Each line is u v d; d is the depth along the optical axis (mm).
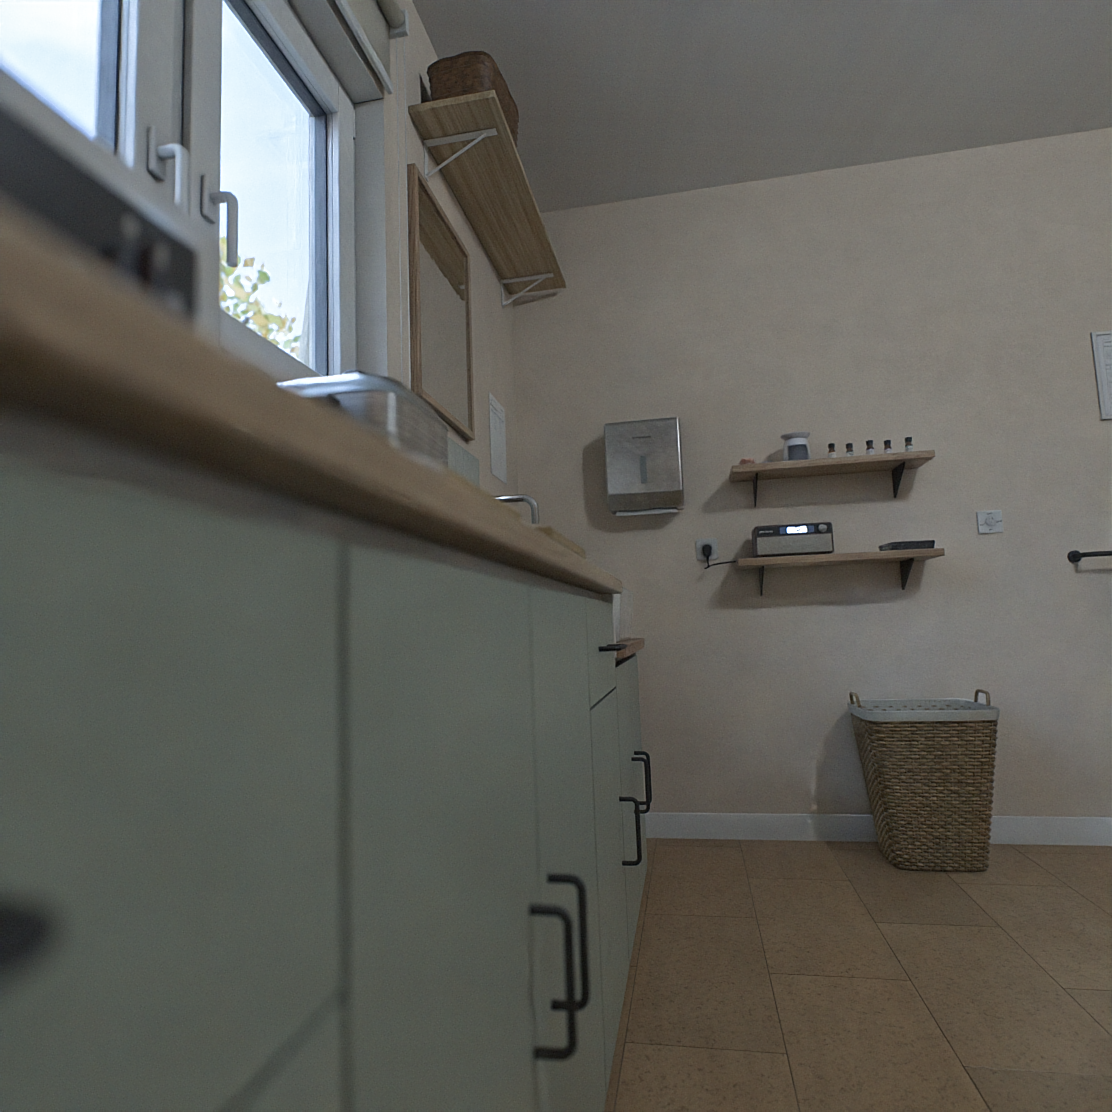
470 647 526
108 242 310
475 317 2357
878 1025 1357
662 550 2699
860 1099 1151
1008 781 2402
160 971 212
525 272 2686
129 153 957
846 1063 1246
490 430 2451
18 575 174
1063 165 2555
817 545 2437
